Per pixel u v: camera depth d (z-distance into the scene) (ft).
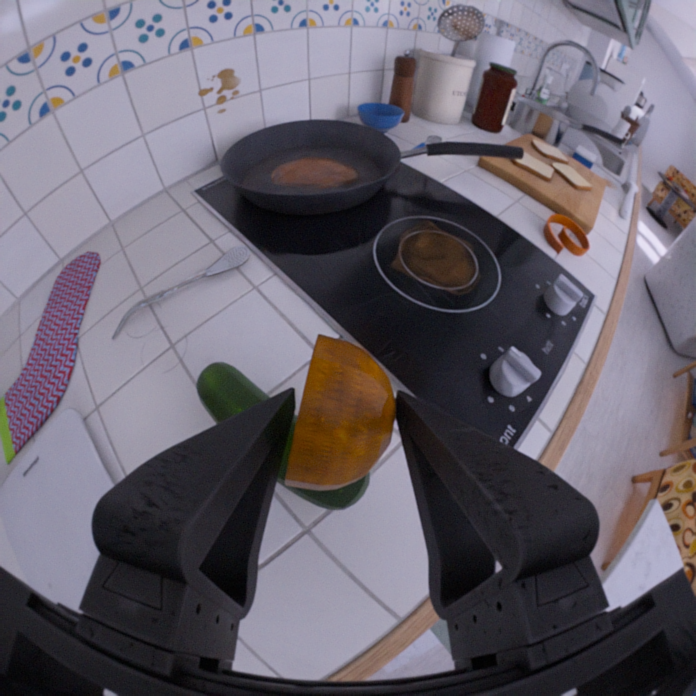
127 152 0.964
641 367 4.133
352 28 1.128
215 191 1.193
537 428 0.734
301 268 0.958
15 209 0.687
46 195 0.786
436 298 0.914
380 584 0.553
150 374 0.785
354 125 1.280
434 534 0.228
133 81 0.734
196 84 0.944
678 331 4.102
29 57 0.304
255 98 1.202
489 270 0.987
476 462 0.193
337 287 0.923
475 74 1.707
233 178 1.115
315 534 0.610
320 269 0.957
